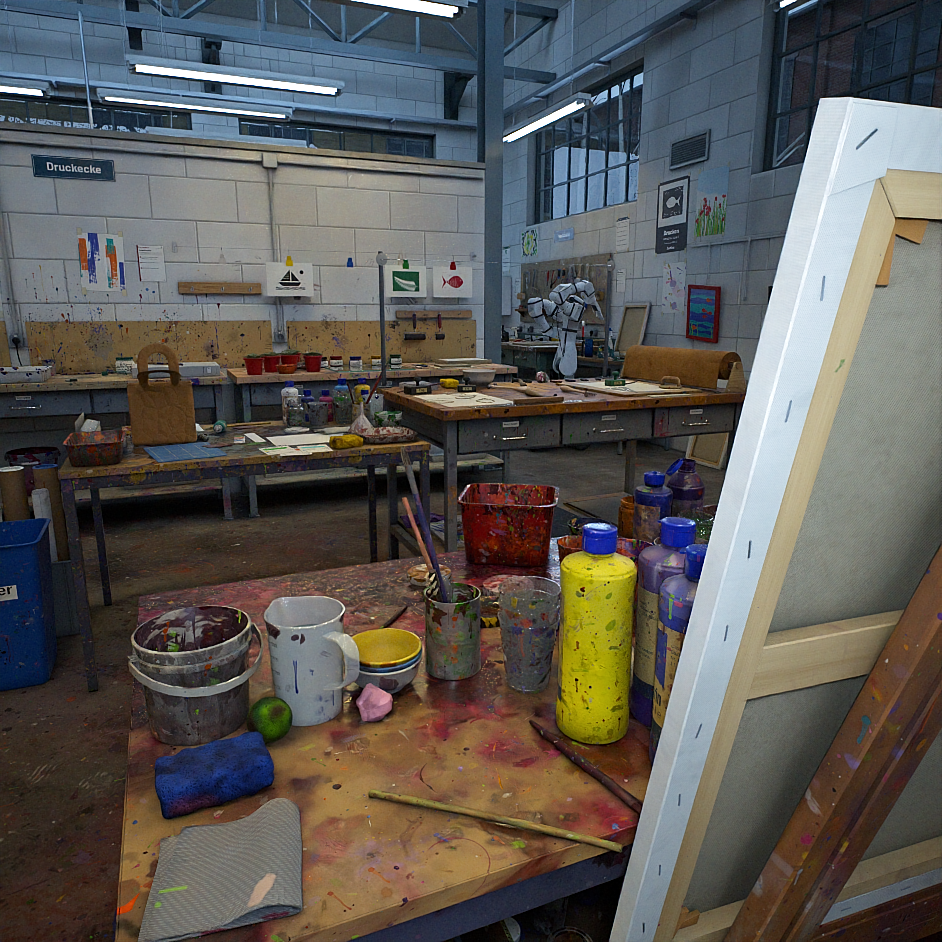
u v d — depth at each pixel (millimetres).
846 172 291
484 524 1339
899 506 421
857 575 436
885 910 628
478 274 5209
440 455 4853
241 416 4680
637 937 507
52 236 4136
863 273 319
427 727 833
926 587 426
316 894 594
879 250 316
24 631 2312
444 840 655
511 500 1477
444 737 813
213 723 800
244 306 4624
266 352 4731
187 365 4092
